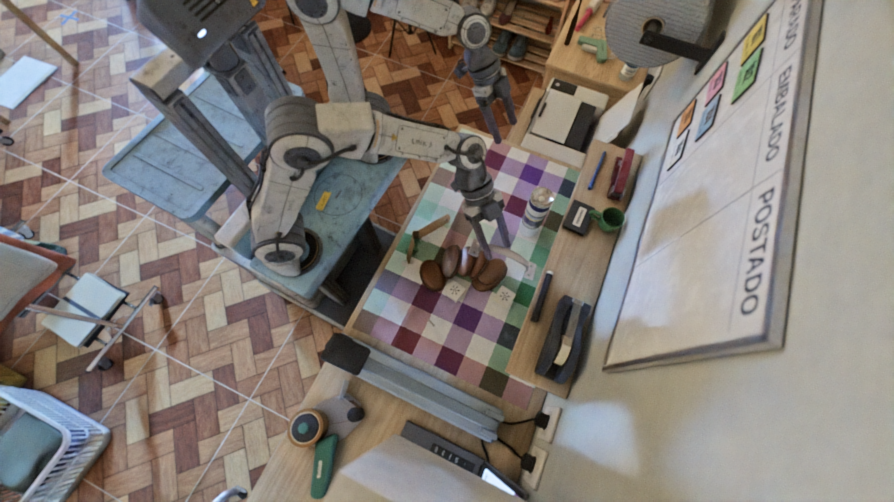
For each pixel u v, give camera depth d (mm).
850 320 278
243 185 870
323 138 535
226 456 1733
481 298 1134
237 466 1719
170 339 1929
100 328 1837
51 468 1500
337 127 540
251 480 1699
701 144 670
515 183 1290
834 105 393
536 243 1204
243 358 1899
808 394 286
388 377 807
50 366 1872
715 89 704
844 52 414
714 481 340
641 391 536
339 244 924
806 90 435
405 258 1179
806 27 482
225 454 1736
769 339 325
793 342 319
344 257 1802
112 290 1879
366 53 2720
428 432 975
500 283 1153
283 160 543
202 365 1883
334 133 539
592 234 1002
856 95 369
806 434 275
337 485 309
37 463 1627
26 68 2596
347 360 757
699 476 360
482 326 1102
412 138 611
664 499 395
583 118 1527
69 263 1381
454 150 650
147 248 2117
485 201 732
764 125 487
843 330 280
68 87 2551
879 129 325
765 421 313
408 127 600
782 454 287
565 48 1711
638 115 1461
